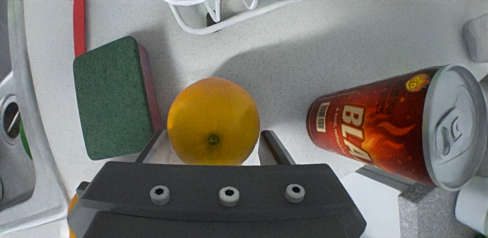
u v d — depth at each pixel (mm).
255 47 166
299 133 164
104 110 150
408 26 143
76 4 178
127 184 64
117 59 147
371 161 84
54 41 191
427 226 144
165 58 175
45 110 194
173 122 115
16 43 197
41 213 197
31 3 196
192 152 109
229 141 105
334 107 115
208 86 115
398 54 147
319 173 65
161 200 55
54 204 194
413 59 144
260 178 65
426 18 137
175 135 113
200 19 171
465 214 117
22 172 427
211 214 53
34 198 199
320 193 56
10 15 199
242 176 67
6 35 307
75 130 189
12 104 455
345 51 156
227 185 63
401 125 56
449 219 137
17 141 439
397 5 143
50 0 191
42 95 194
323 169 66
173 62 175
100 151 151
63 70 189
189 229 51
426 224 144
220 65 170
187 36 173
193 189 62
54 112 192
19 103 197
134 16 178
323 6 156
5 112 449
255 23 165
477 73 125
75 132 189
